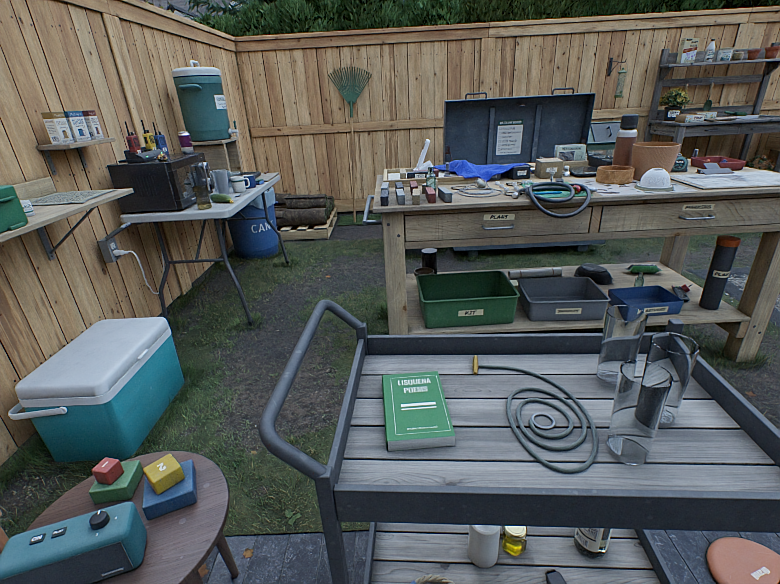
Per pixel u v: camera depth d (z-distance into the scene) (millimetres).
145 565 808
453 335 922
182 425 1824
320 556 1279
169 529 875
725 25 4256
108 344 1767
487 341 916
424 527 1088
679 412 730
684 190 1690
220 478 988
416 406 745
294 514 1409
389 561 1020
